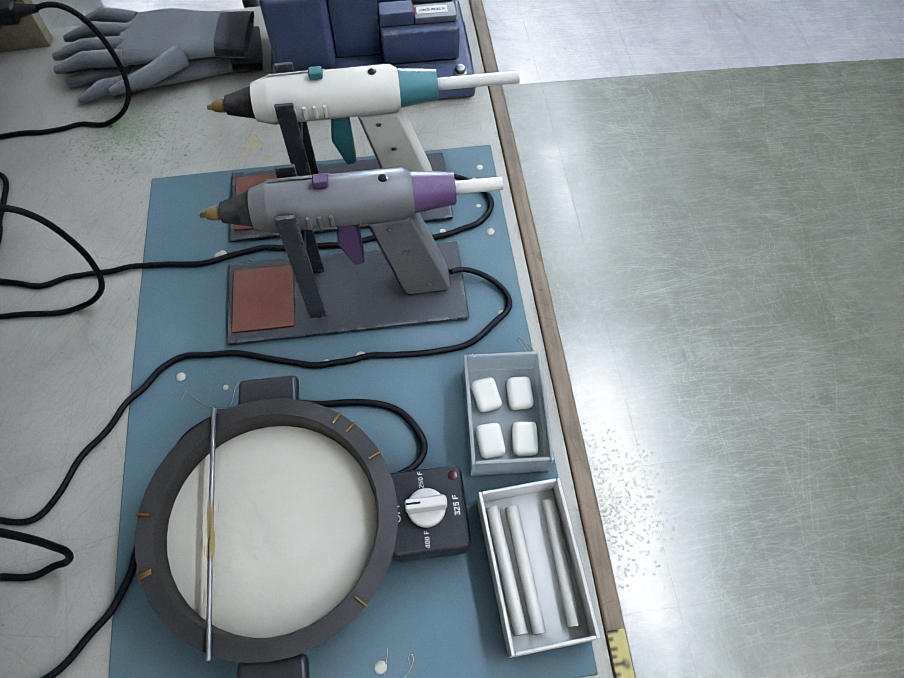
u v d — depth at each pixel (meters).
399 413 0.604
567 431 0.604
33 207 0.717
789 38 2.178
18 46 0.827
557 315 1.692
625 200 1.860
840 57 2.140
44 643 0.520
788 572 1.409
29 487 0.577
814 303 1.713
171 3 2.241
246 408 0.540
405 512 0.528
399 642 0.522
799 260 1.773
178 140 0.760
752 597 1.386
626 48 2.144
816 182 1.897
